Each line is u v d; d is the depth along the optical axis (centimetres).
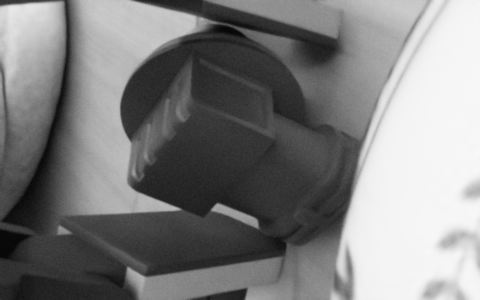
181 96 10.5
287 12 10.5
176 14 16.5
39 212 22.2
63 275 8.7
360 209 5.2
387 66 11.6
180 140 10.5
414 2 11.2
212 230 12.4
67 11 21.0
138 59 17.7
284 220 11.7
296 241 12.3
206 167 10.9
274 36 13.8
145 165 10.9
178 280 10.3
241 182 11.3
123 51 18.3
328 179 11.0
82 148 20.0
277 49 13.7
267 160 10.9
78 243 10.5
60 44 20.1
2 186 21.4
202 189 11.3
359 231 5.2
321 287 12.7
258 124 10.6
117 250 10.1
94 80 19.5
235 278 11.4
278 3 10.3
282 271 13.5
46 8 19.8
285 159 11.0
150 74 11.1
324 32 11.4
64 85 21.0
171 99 10.8
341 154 11.1
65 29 20.3
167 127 10.5
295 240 12.2
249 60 10.9
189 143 10.5
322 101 12.8
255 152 10.6
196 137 10.4
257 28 11.0
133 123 11.9
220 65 10.9
